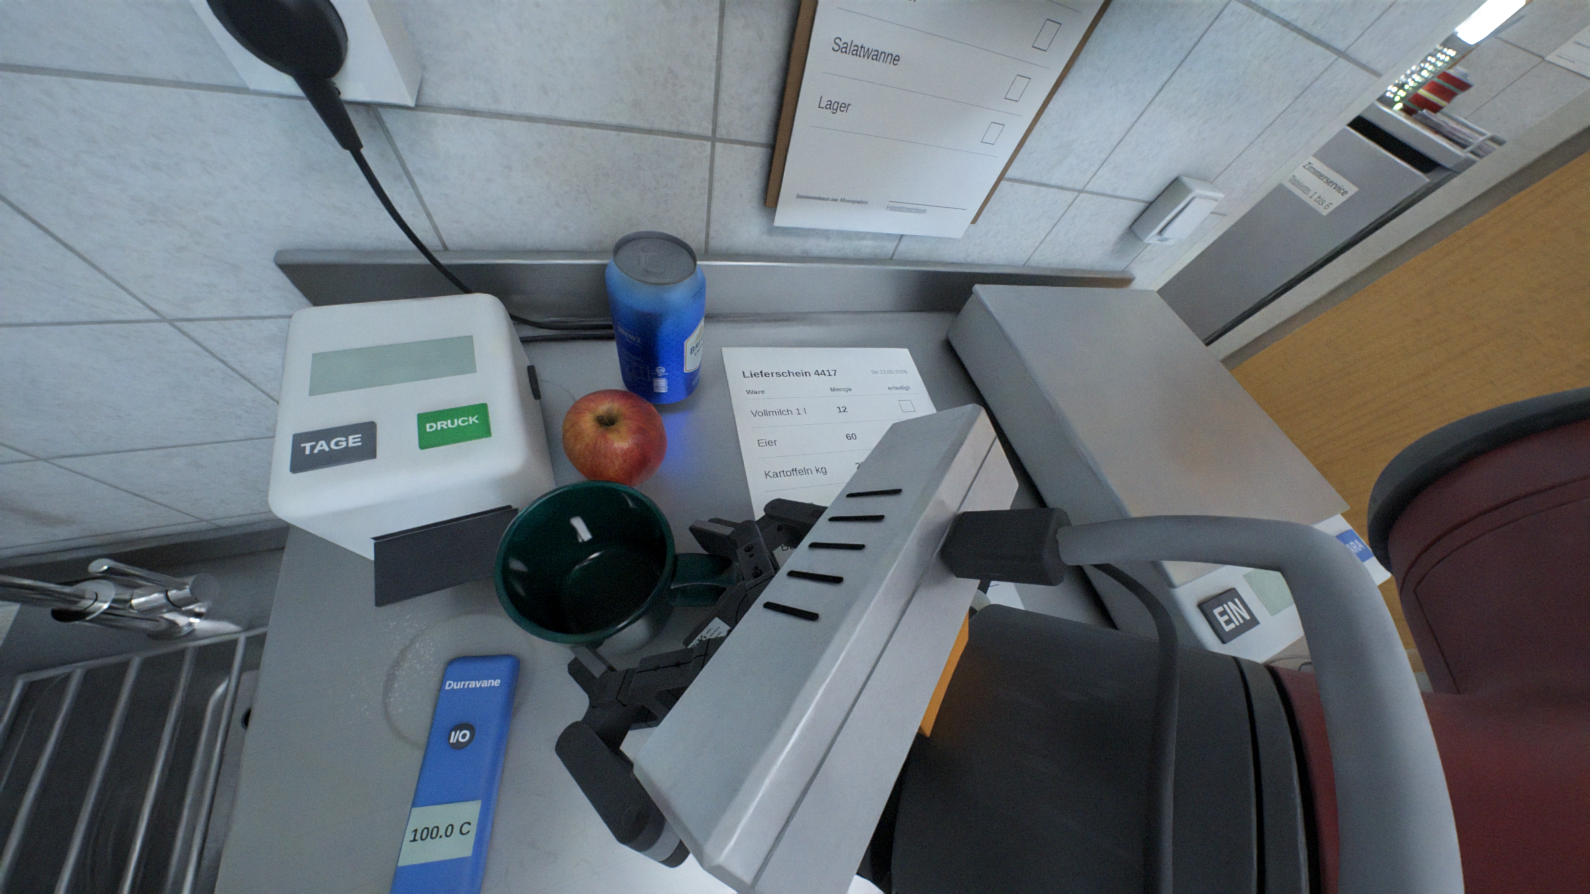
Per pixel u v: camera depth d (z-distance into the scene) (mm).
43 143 198
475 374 227
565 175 284
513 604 174
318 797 194
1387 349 873
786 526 214
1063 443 367
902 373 439
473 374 227
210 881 508
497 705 216
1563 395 94
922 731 76
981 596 135
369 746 207
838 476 357
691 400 360
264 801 188
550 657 246
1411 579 101
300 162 236
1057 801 63
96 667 439
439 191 270
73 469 361
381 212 270
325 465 184
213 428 370
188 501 437
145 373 310
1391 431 885
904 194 363
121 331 280
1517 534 82
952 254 457
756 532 201
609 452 254
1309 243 1084
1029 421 397
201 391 336
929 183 360
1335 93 406
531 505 194
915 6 249
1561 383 700
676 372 314
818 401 392
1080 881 57
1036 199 422
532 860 202
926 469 78
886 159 330
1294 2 317
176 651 463
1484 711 57
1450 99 1052
